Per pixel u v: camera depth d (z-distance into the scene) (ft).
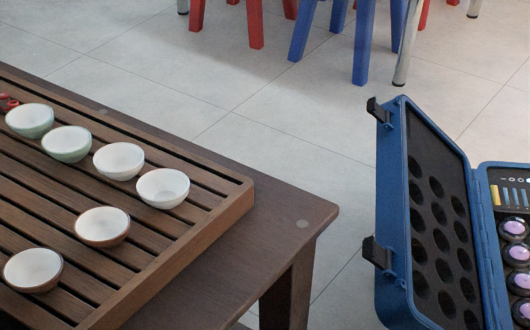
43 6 8.128
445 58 7.206
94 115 3.067
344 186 5.719
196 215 2.611
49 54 7.318
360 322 4.685
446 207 4.516
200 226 2.543
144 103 6.631
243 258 2.637
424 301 3.627
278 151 6.070
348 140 6.180
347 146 6.116
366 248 3.511
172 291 2.518
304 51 7.329
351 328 4.648
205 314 2.439
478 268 4.443
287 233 2.735
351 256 5.136
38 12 8.018
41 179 2.772
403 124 4.502
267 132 6.276
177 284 2.543
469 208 4.847
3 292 2.338
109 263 2.433
